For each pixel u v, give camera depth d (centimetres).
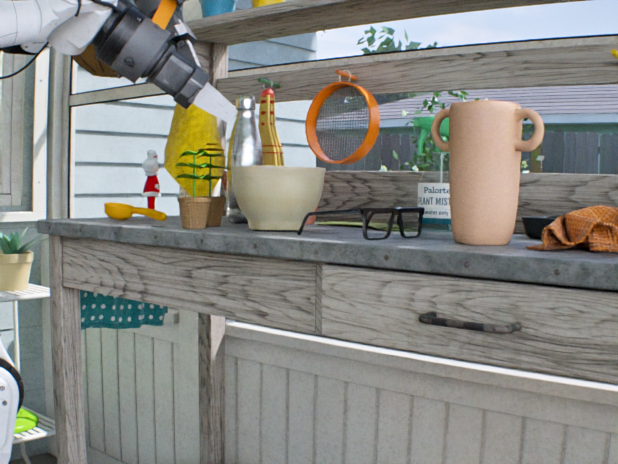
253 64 332.2
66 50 102.6
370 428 171.1
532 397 144.2
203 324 192.4
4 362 129.6
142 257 138.2
